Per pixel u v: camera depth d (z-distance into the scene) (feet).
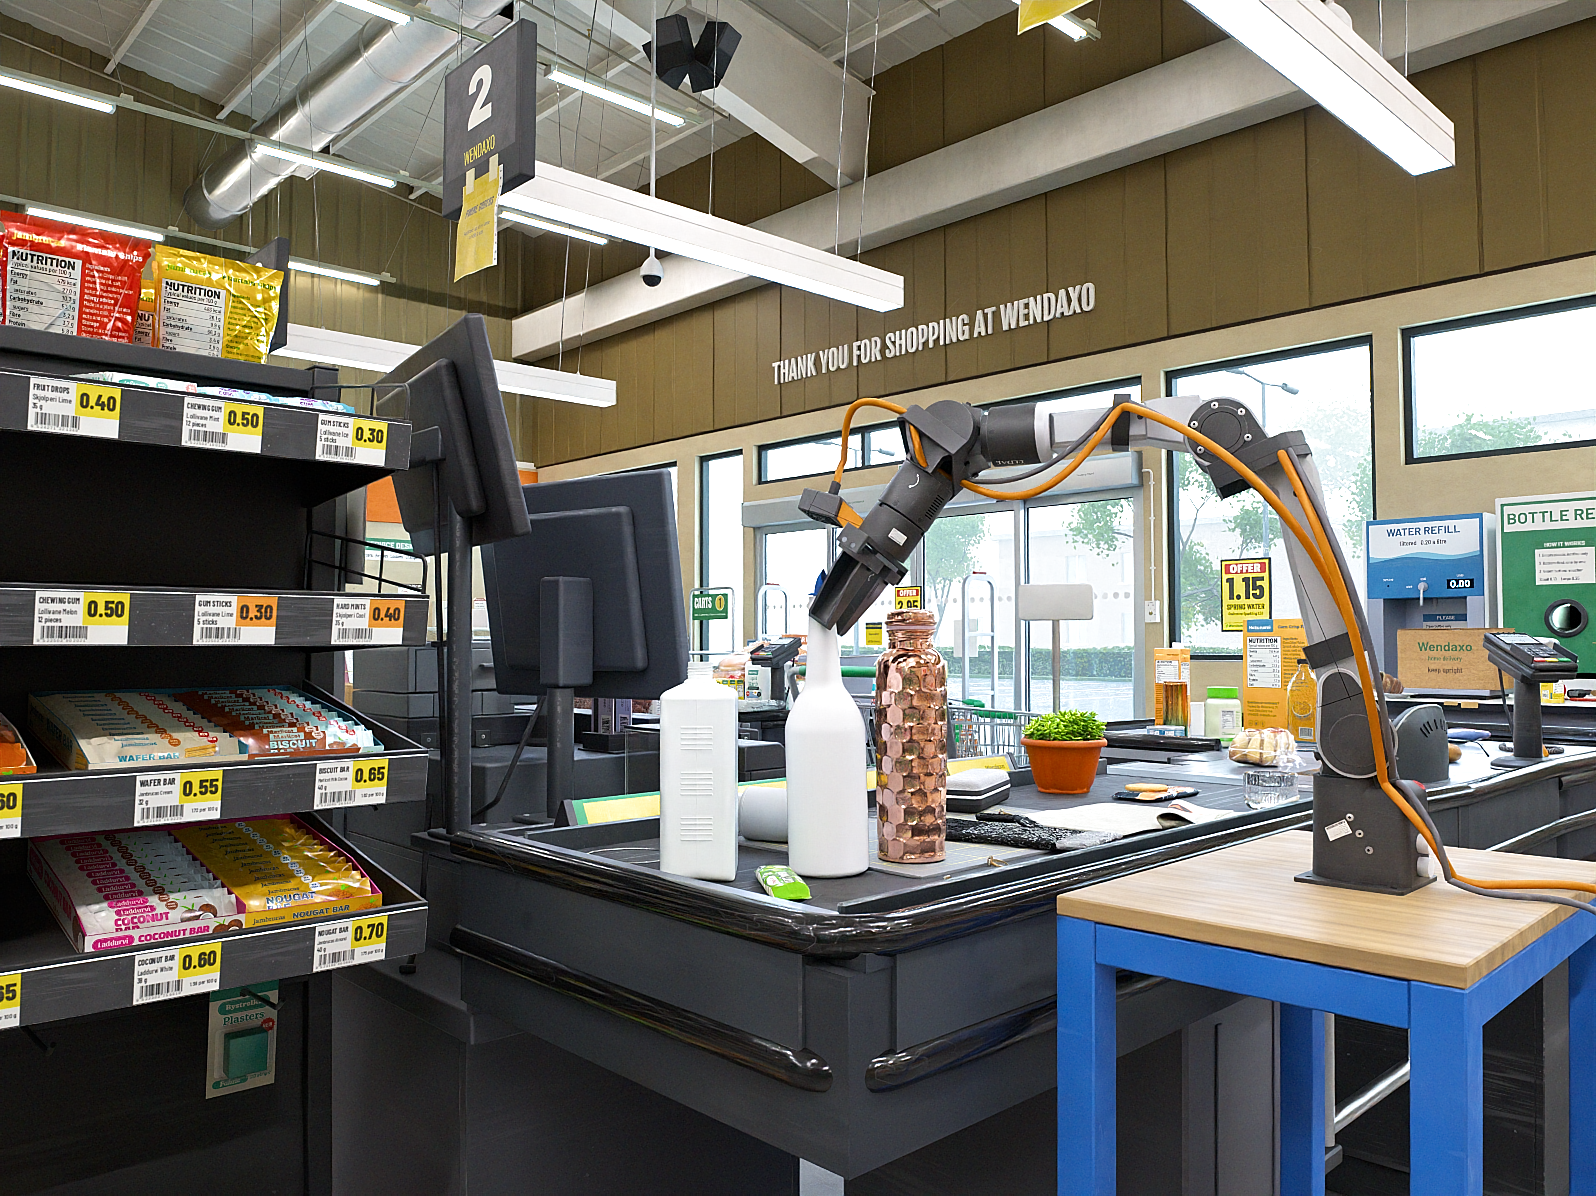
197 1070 4.296
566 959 3.620
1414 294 22.977
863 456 34.136
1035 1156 4.456
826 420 34.953
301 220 40.816
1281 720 8.733
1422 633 15.202
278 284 4.767
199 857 3.975
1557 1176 6.740
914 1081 2.868
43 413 3.195
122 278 4.319
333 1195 5.305
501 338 46.054
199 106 38.464
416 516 4.838
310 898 3.766
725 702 3.652
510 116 10.887
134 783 3.191
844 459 3.916
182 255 4.499
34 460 3.988
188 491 4.331
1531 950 2.779
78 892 3.529
